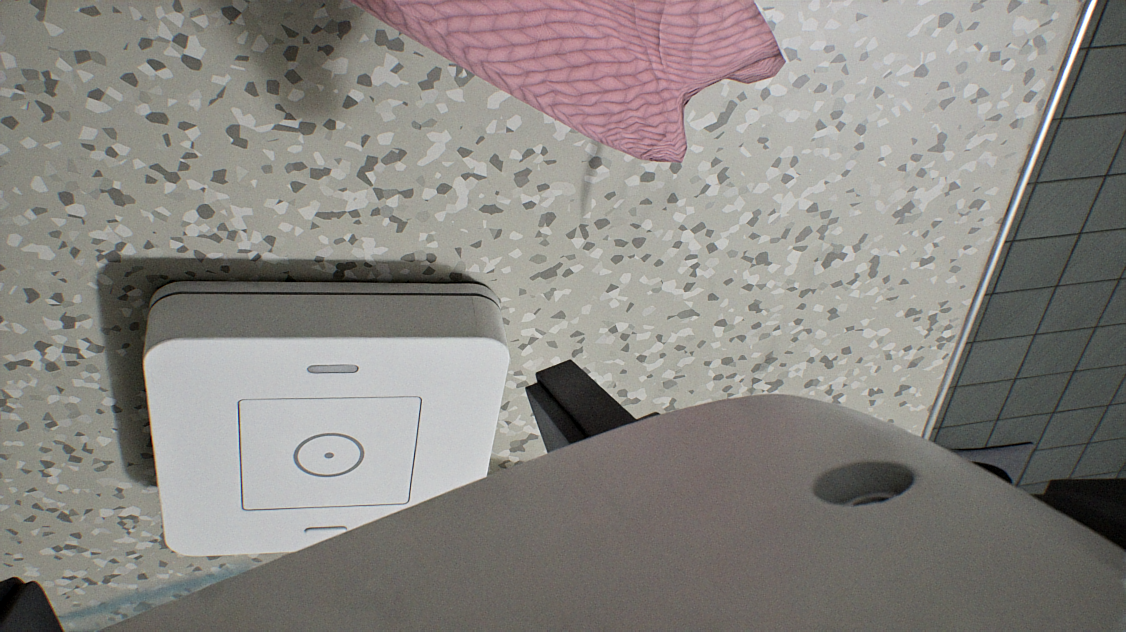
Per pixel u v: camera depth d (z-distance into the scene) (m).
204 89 0.172
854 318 0.236
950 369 0.256
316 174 0.187
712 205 0.207
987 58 0.194
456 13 0.149
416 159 0.188
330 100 0.177
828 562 0.054
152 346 0.187
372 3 0.147
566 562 0.062
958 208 0.219
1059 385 1.826
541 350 0.226
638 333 0.228
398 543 0.072
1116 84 1.391
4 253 0.187
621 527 0.064
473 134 0.186
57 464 0.225
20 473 0.225
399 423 0.211
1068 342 1.748
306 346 0.193
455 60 0.155
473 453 0.221
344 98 0.177
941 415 1.827
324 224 0.194
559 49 0.159
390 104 0.179
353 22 0.168
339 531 0.231
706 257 0.216
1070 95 1.394
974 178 0.214
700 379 0.242
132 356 0.208
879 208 0.215
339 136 0.182
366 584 0.067
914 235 0.222
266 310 0.195
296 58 0.171
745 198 0.207
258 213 0.190
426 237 0.200
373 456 0.217
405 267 0.204
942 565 0.051
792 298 0.229
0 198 0.179
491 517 0.071
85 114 0.171
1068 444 1.955
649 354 0.233
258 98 0.175
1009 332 1.704
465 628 0.058
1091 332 1.740
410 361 0.200
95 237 0.188
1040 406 1.858
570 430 0.124
